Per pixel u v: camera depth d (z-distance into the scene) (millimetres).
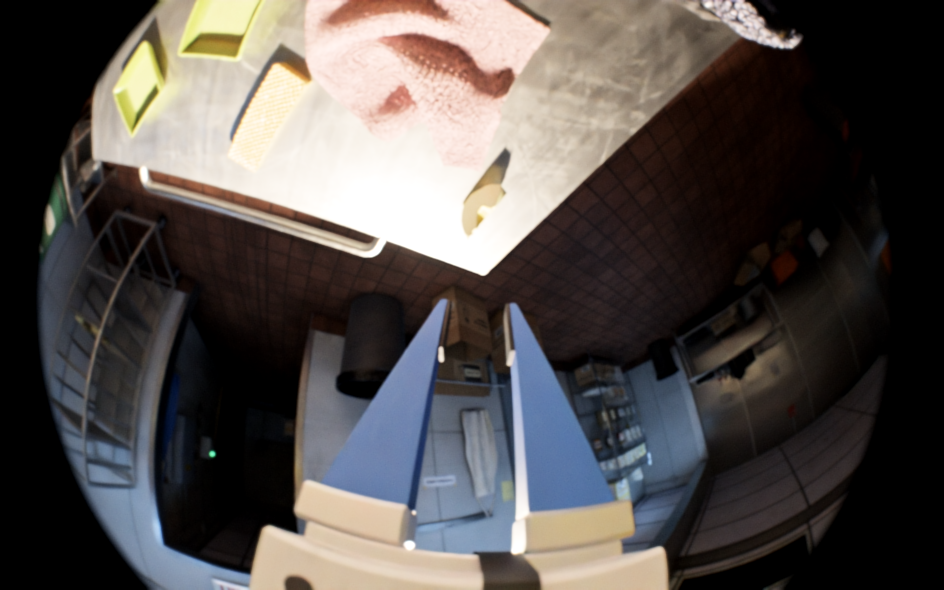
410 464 64
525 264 1764
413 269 1686
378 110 173
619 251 1732
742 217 1416
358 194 251
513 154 235
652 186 1247
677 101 772
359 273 1650
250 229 1183
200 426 1798
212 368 2306
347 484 57
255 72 115
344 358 1578
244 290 1593
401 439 71
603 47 135
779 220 1387
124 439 433
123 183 486
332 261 1523
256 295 1665
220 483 2304
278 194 227
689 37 95
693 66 123
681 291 2366
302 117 168
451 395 2230
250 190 212
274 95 134
